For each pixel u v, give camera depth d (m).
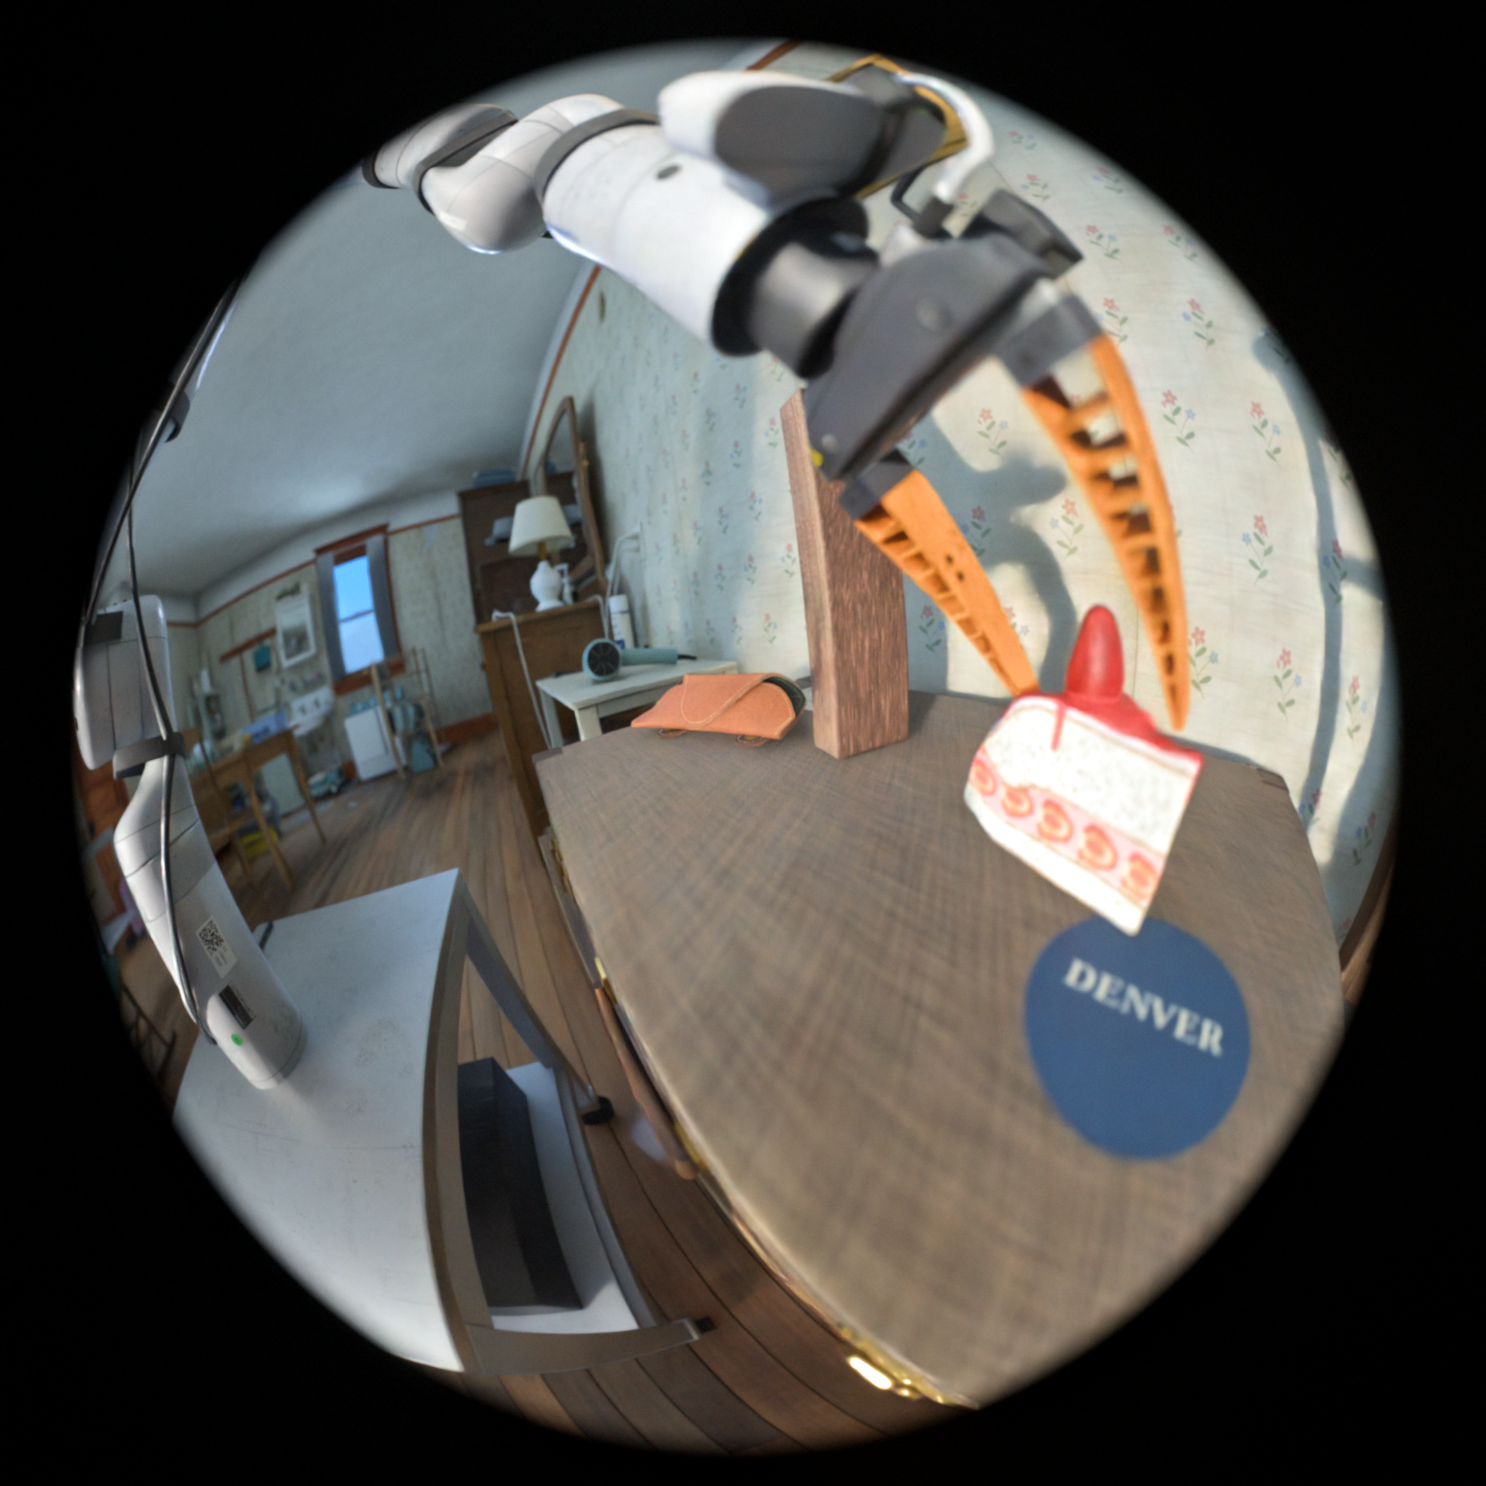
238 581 1.636
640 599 1.234
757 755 0.301
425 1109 0.124
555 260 0.889
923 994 0.098
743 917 0.144
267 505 1.290
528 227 0.066
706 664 0.807
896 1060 0.081
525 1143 0.297
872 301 0.059
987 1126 0.056
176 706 1.021
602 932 0.143
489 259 0.706
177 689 1.030
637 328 0.796
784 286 0.064
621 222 0.053
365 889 1.210
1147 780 0.080
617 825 0.225
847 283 0.058
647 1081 0.184
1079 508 0.268
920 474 0.126
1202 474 0.133
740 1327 0.169
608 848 0.202
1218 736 0.194
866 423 0.098
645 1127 0.511
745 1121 0.072
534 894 1.200
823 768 0.262
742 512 0.712
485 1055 0.623
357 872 1.337
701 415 0.714
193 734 0.587
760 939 0.132
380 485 2.255
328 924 0.255
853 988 0.106
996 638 0.139
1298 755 0.101
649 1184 0.407
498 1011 0.747
